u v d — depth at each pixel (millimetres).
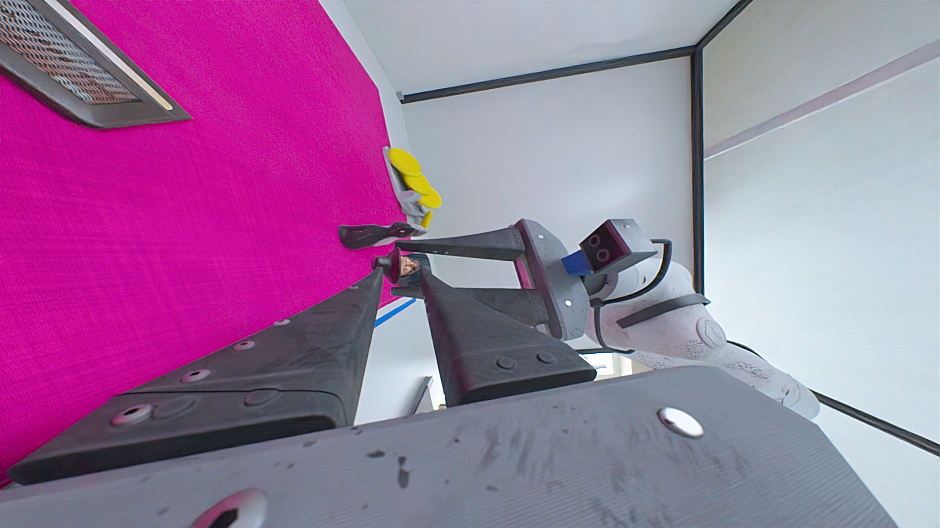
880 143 722
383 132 567
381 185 505
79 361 115
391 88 692
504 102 748
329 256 305
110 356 124
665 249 185
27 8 113
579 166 765
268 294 215
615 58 688
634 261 161
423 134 785
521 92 740
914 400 736
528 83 733
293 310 239
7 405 97
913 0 634
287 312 231
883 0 678
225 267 184
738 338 1256
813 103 472
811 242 912
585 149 755
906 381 745
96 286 123
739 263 1189
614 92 720
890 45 679
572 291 194
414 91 739
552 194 787
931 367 697
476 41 587
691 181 748
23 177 108
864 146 752
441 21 529
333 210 329
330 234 314
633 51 669
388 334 431
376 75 586
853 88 421
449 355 62
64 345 111
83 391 114
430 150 792
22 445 98
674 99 711
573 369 57
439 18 522
